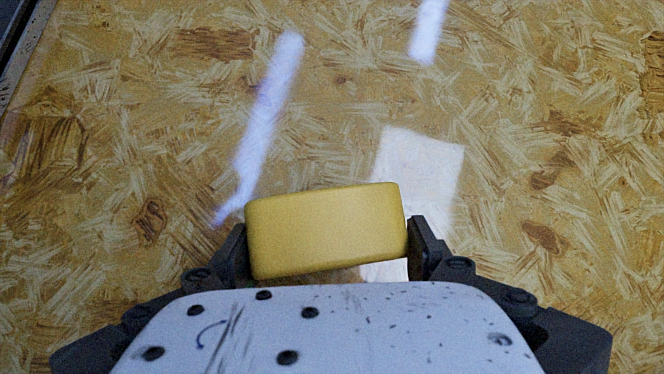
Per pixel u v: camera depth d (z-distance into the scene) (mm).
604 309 315
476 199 324
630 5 370
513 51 352
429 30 349
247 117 322
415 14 351
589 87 351
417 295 115
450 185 324
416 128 331
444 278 138
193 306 113
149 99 319
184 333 103
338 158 321
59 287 288
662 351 312
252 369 86
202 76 326
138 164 308
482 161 330
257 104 325
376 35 345
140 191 305
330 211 169
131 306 289
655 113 351
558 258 320
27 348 279
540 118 341
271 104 326
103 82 319
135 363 94
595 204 331
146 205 303
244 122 321
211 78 326
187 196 307
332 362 86
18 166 301
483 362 87
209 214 305
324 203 169
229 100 324
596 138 342
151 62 325
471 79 343
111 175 305
